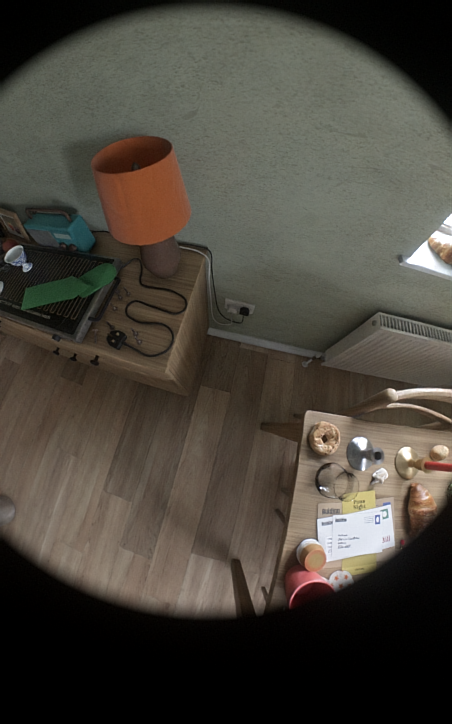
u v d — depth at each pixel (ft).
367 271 2.163
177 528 3.161
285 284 2.763
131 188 1.247
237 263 2.661
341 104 1.053
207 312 3.885
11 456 3.629
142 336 2.023
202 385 4.374
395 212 1.521
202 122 1.381
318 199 1.668
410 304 2.366
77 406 4.175
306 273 2.479
